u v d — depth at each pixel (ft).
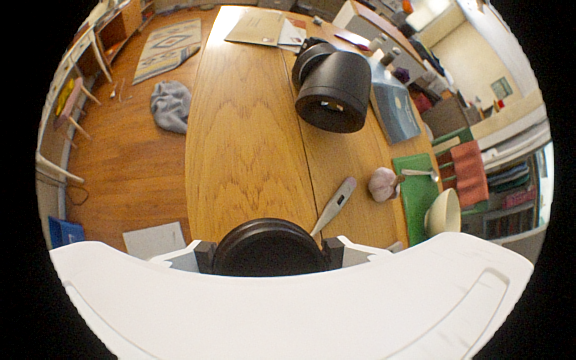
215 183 0.551
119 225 1.738
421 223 0.881
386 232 0.765
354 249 0.247
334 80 0.494
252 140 0.644
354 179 0.732
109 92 1.991
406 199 0.863
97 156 1.714
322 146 0.754
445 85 6.187
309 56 0.544
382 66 1.247
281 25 0.935
